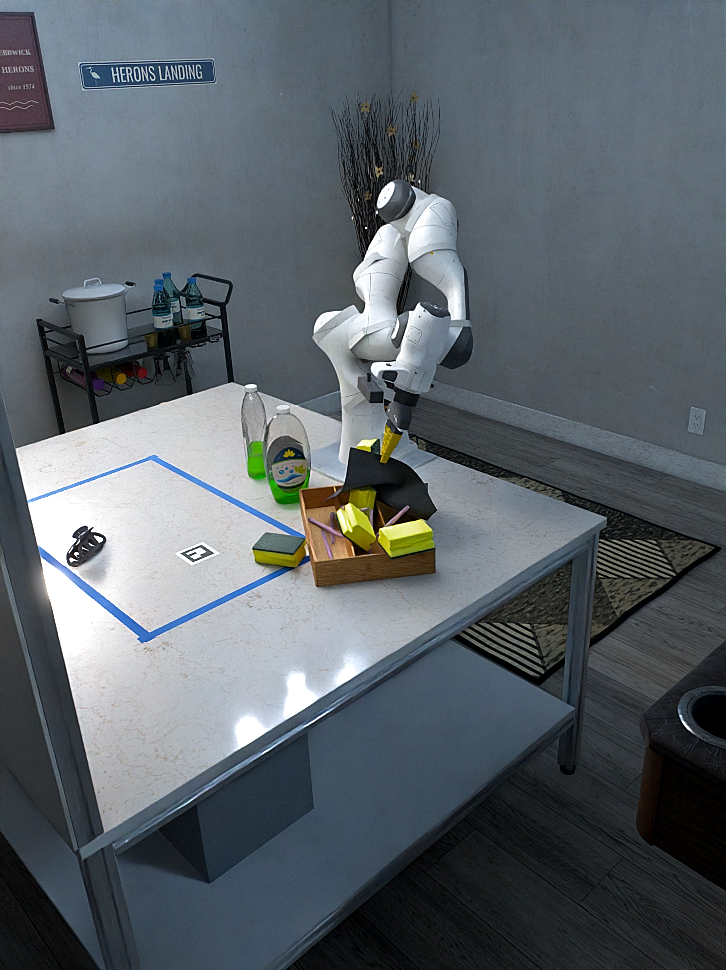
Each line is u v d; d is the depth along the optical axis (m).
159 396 3.973
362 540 1.778
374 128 4.121
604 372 3.965
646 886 1.947
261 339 4.273
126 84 3.444
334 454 2.317
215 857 1.715
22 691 1.087
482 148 4.072
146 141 3.572
